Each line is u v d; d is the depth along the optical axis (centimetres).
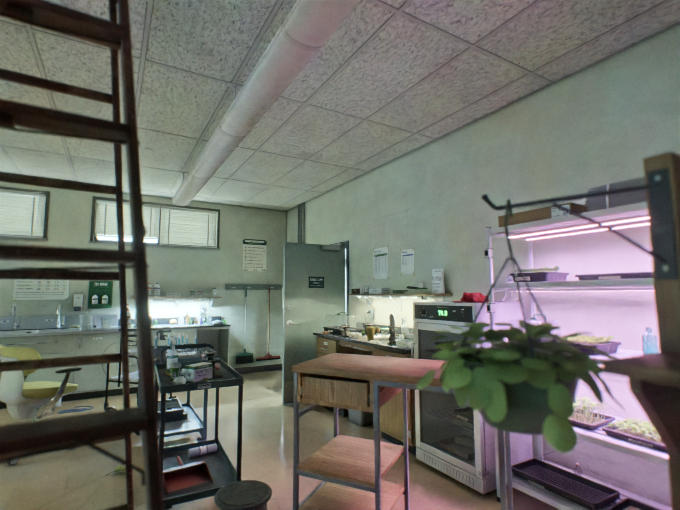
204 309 633.5
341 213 558.3
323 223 605.1
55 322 540.8
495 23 227.1
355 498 210.2
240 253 684.2
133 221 78.5
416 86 295.3
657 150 234.1
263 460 318.1
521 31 234.2
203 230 661.8
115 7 123.3
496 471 256.5
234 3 211.0
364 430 387.6
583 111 272.7
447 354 77.1
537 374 69.5
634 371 56.8
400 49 251.0
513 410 73.7
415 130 375.5
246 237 692.2
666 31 233.0
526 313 302.9
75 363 130.3
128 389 139.3
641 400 60.0
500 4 212.2
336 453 216.3
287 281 492.3
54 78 283.7
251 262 692.6
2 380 328.4
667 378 53.4
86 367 503.2
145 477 65.9
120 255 73.1
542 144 297.9
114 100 126.2
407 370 192.9
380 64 267.4
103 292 573.4
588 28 231.7
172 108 329.9
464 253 359.2
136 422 63.5
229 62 264.6
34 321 529.2
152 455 64.0
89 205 575.2
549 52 254.6
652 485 228.5
